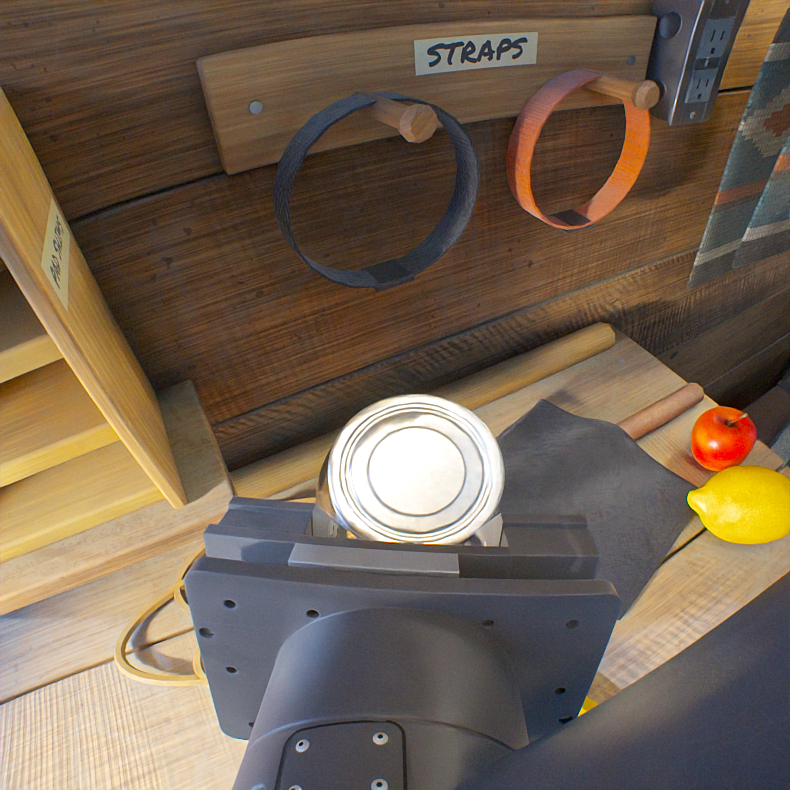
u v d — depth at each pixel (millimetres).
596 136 413
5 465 234
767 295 873
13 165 184
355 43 261
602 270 553
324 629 107
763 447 465
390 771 68
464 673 93
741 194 460
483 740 78
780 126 415
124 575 414
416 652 96
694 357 873
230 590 111
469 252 443
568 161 420
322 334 430
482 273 468
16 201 173
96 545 287
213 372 403
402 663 92
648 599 370
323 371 460
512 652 112
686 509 417
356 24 268
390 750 72
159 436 313
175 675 350
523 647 111
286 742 77
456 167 375
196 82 253
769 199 402
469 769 71
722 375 1044
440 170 371
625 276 583
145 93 244
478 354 549
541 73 326
